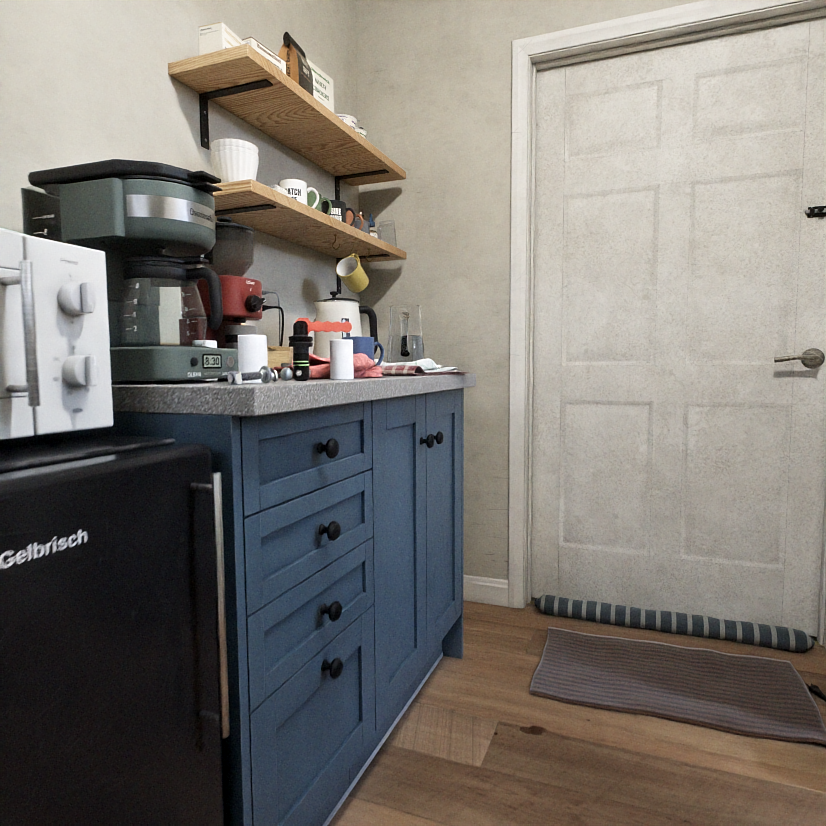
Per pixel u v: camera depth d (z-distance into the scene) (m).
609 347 2.138
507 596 2.251
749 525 2.015
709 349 2.018
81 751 0.595
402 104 2.266
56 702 0.568
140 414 0.841
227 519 0.798
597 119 2.092
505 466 2.228
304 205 1.561
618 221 2.093
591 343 2.160
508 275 2.167
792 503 1.961
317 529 1.016
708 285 2.004
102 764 0.619
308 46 1.990
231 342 1.172
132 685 0.653
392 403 1.289
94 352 0.773
